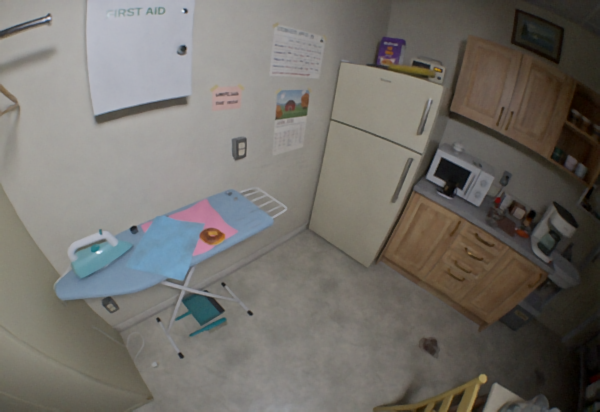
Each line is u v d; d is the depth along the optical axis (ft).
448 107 4.242
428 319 4.874
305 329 4.671
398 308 5.206
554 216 2.560
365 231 5.776
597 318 2.049
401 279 6.036
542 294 3.910
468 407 1.093
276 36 3.140
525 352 3.378
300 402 3.236
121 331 3.793
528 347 3.478
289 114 4.391
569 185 2.900
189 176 3.547
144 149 2.755
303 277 5.932
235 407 3.022
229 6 2.329
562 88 1.937
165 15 1.596
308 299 5.368
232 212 3.531
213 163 3.765
